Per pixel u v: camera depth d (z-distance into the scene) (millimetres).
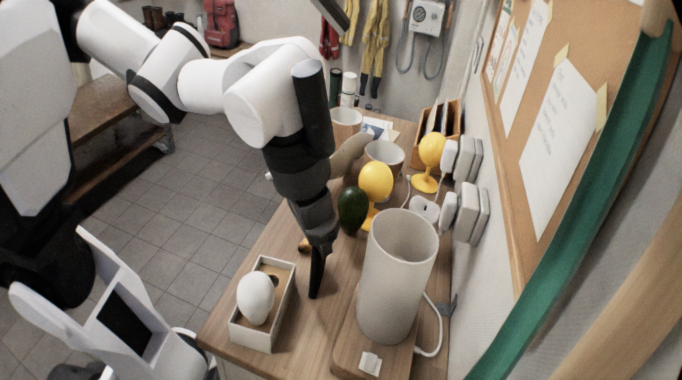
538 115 354
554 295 184
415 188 895
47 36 406
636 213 179
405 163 983
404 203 836
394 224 512
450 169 687
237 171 2357
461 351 489
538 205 307
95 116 1839
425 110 1126
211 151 2507
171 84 488
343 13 173
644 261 94
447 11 2395
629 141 134
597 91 231
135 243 1773
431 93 2733
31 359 1214
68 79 463
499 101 554
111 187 2084
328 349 538
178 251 1773
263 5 2809
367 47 2614
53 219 521
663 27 110
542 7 401
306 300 602
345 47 2772
